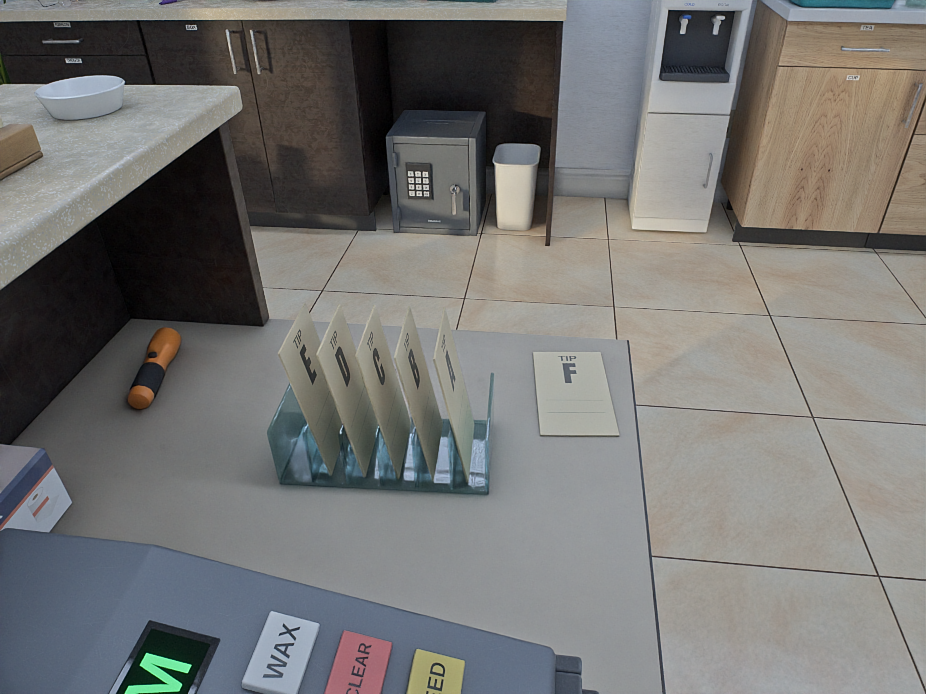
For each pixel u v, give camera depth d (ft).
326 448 2.321
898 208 8.409
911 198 8.316
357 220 9.570
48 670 1.149
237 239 2.887
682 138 8.641
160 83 8.551
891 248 8.954
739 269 8.582
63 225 1.736
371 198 9.297
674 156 8.787
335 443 2.405
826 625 4.563
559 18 7.410
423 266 8.772
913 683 4.219
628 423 2.565
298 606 1.335
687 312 7.783
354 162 8.831
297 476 2.369
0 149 1.851
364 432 2.372
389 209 10.244
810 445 5.982
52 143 2.114
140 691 1.142
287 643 1.250
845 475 5.682
